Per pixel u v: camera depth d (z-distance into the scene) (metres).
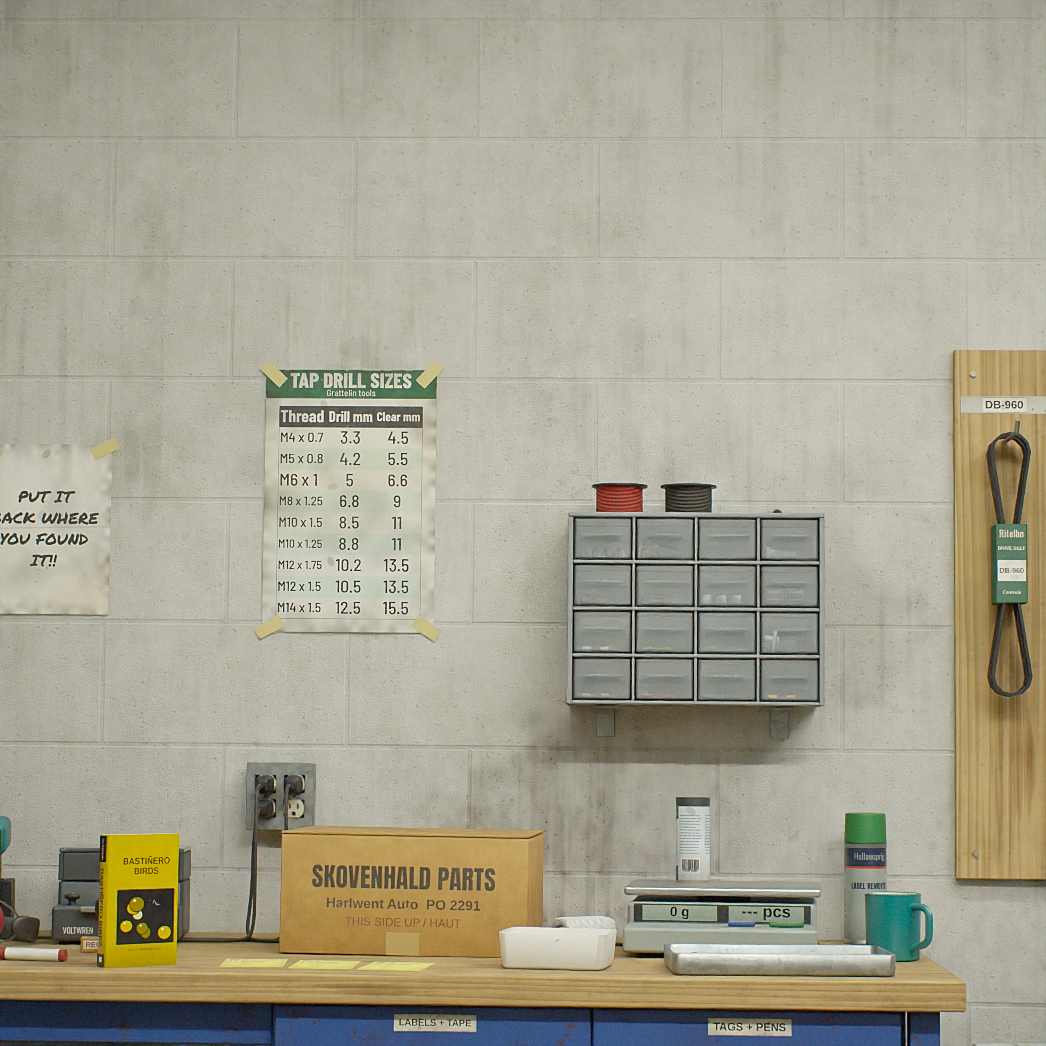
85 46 4.350
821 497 4.243
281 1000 3.460
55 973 3.474
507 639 4.241
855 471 4.244
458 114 4.318
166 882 3.575
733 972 3.484
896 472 4.242
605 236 4.292
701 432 4.259
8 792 4.249
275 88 4.333
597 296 4.284
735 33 4.313
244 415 4.288
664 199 4.293
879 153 4.287
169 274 4.312
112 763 4.247
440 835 3.773
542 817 4.215
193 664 4.256
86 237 4.323
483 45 4.326
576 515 4.092
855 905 4.078
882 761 4.203
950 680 4.210
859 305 4.267
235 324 4.301
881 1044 3.455
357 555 4.258
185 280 4.310
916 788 4.197
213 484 4.280
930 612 4.220
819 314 4.268
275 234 4.312
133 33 4.349
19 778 4.250
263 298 4.303
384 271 4.300
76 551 4.276
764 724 4.215
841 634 4.223
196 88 4.337
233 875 4.224
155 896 3.562
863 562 4.231
